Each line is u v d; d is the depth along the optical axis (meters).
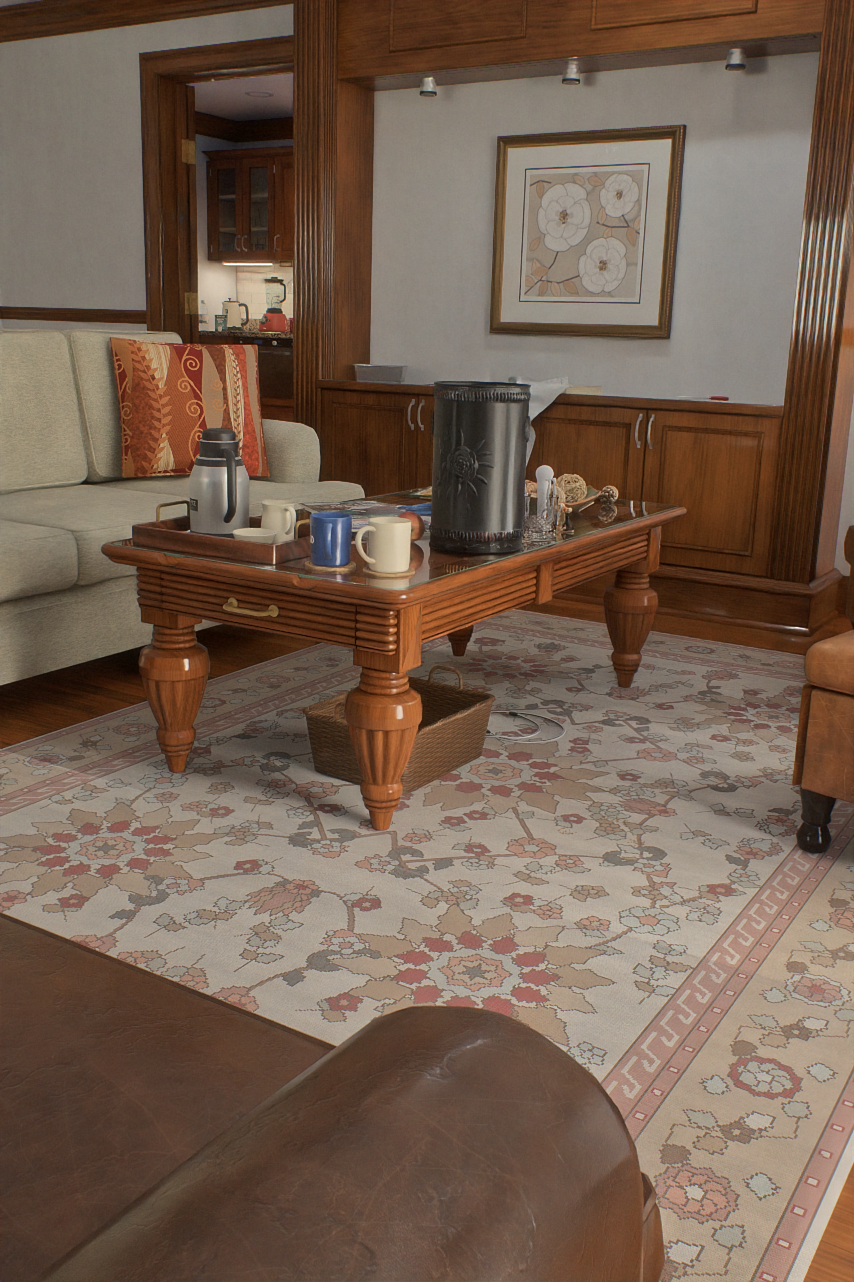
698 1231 1.364
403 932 2.013
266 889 2.151
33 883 2.148
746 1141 1.518
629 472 4.398
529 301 4.841
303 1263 0.474
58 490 3.569
